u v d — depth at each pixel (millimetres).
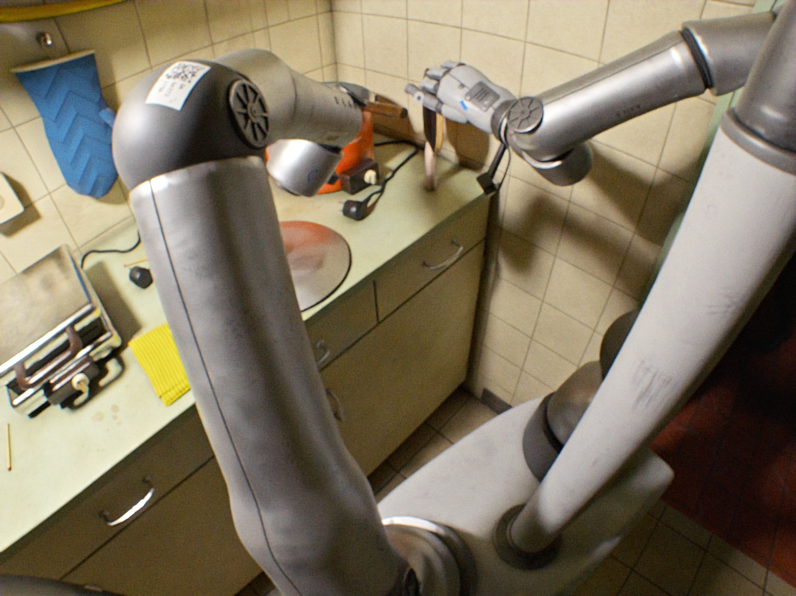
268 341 237
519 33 733
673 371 200
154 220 211
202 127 202
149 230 215
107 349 616
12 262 703
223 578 931
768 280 149
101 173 744
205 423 248
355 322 838
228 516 820
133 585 669
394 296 900
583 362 1105
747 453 1330
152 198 207
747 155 127
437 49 881
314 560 248
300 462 249
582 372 569
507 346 1296
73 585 566
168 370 614
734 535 1133
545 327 1138
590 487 311
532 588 461
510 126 448
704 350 183
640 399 226
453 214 888
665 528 1186
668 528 1185
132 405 577
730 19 311
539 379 1274
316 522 249
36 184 681
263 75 263
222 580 932
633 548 1156
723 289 159
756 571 1051
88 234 825
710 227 153
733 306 161
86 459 509
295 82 314
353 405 998
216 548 841
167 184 204
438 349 1218
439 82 592
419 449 1449
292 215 893
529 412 640
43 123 616
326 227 843
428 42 884
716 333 174
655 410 224
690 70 338
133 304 723
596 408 271
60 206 743
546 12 671
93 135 694
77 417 555
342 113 428
